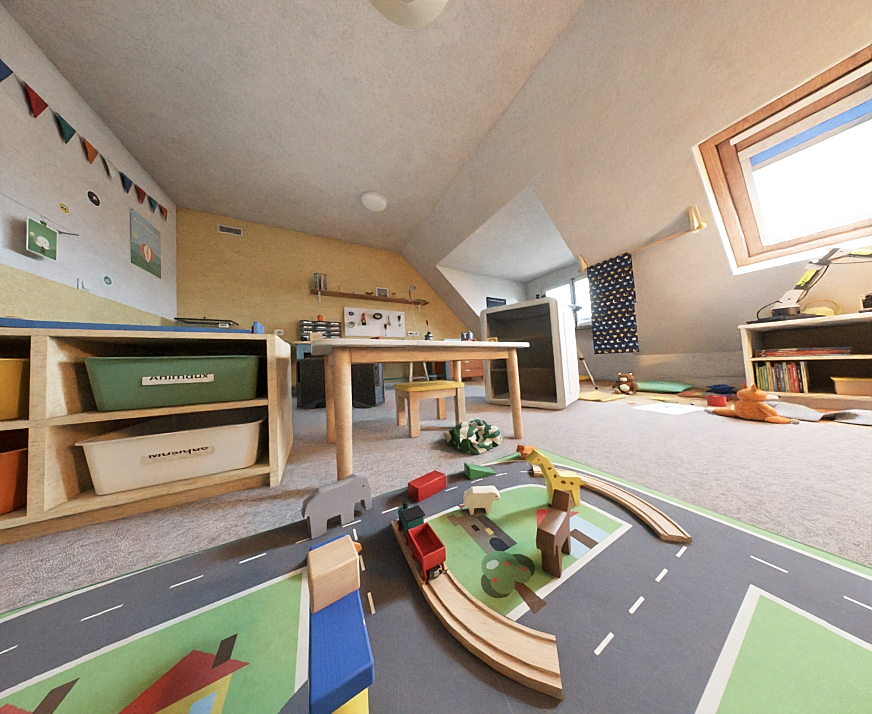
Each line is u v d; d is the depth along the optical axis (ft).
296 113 5.111
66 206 4.298
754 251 4.968
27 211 3.707
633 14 3.502
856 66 3.165
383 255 11.229
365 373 5.538
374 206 7.892
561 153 5.189
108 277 5.129
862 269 4.021
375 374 5.593
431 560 1.020
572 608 0.905
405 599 0.962
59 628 0.899
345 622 0.655
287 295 9.176
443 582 0.999
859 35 2.785
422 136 5.730
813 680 0.684
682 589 0.963
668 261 5.530
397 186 7.306
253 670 0.752
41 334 1.444
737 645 0.772
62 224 4.221
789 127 3.706
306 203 7.915
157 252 6.761
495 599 0.949
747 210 4.609
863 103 3.318
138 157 6.015
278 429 2.028
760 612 0.867
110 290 5.172
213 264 8.157
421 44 4.080
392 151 6.103
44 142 3.979
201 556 1.225
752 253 5.007
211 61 4.204
